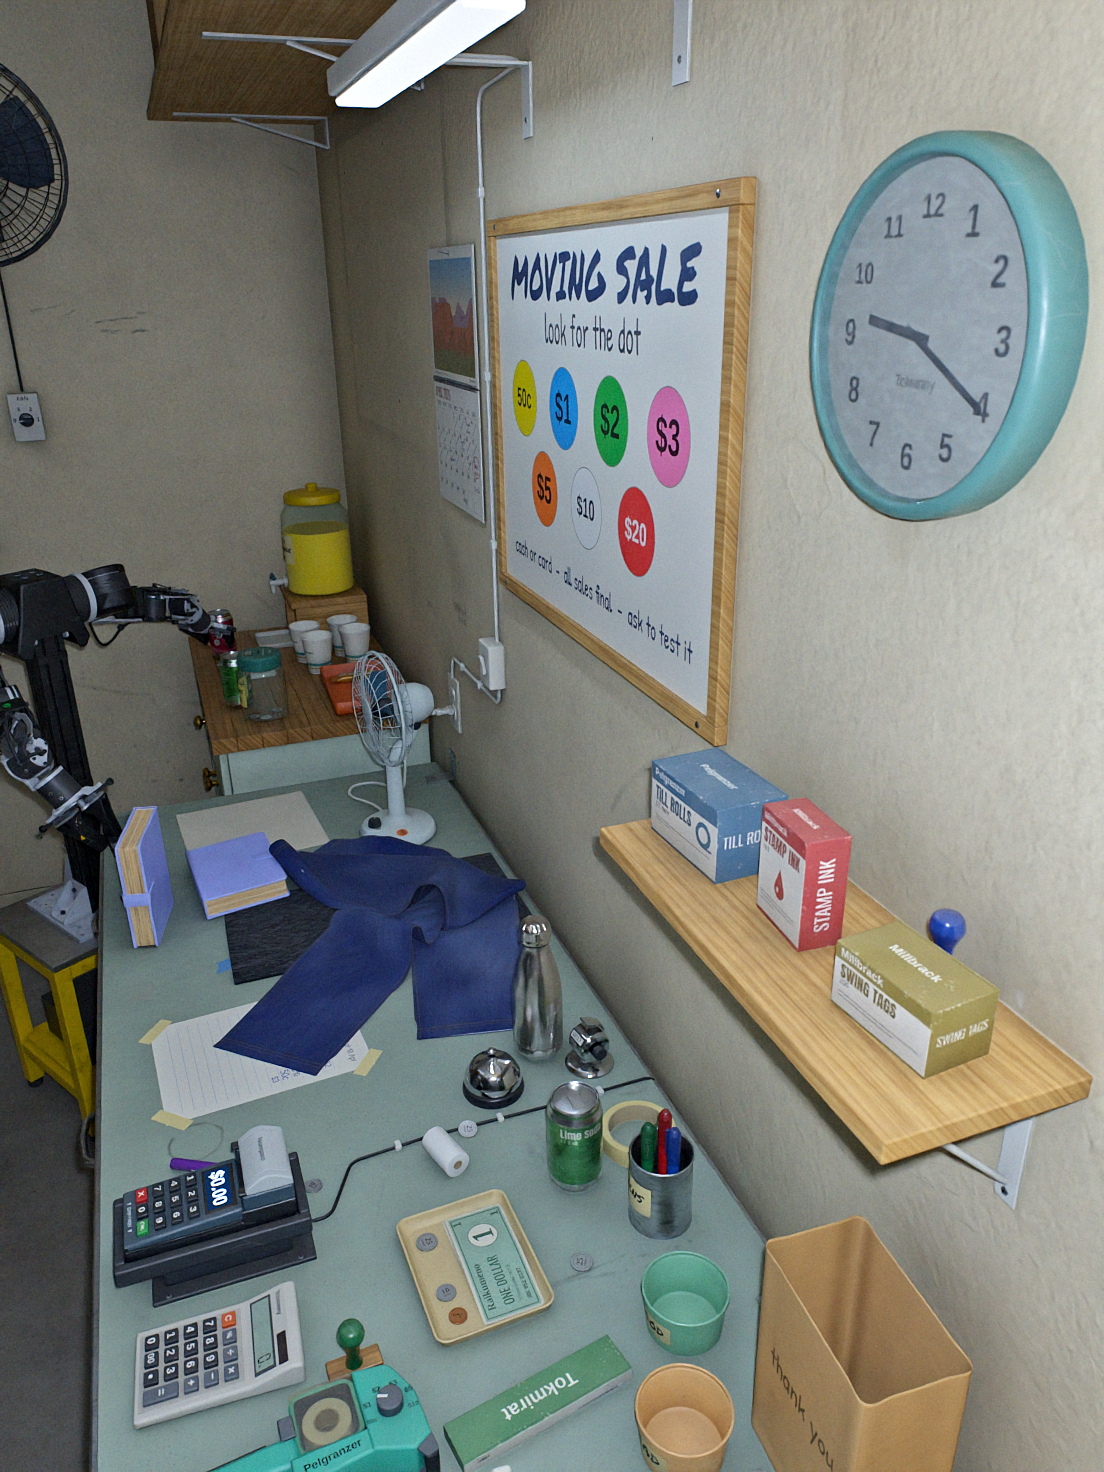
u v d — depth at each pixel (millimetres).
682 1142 1245
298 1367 1062
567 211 1300
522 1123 1399
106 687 3077
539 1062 1507
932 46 731
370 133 2206
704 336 1056
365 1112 1423
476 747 2162
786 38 878
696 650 1175
